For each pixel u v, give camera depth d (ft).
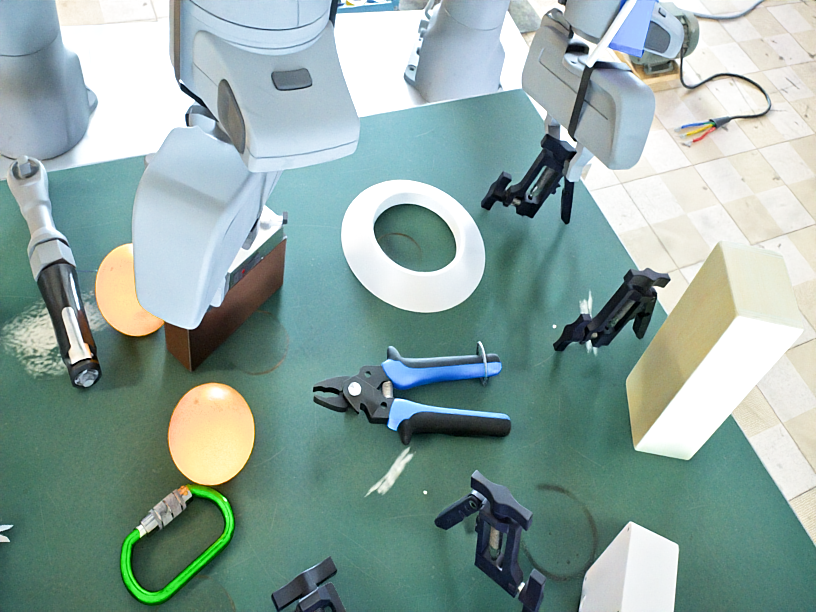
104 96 3.750
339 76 1.310
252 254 2.394
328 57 1.316
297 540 2.216
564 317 2.891
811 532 5.774
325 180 3.029
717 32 9.521
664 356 2.492
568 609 2.268
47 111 3.346
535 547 2.355
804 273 7.374
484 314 2.820
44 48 3.177
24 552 2.048
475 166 3.253
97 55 3.898
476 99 3.504
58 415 2.276
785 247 7.528
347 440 2.425
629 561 1.983
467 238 2.940
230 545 2.170
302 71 1.272
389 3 7.486
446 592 2.222
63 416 2.278
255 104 1.216
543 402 2.658
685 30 8.497
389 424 2.442
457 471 2.444
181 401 2.146
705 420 2.463
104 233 2.672
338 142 1.277
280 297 2.675
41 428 2.244
